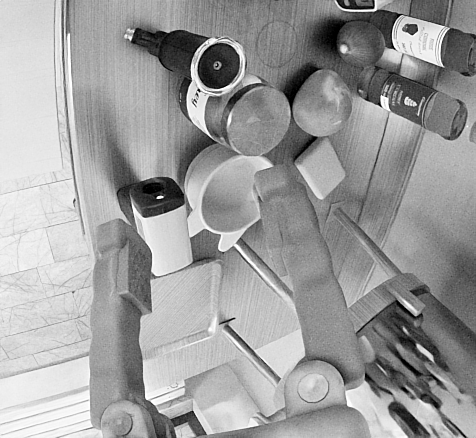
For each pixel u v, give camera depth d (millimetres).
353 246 789
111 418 103
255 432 82
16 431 1076
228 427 1425
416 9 493
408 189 640
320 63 479
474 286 539
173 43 281
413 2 492
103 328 133
